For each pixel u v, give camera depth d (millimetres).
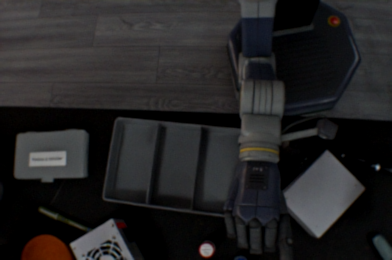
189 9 1597
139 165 682
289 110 1182
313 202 567
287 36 1238
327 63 1193
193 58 1532
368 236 599
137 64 1559
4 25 1723
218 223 640
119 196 671
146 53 1567
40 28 1682
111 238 592
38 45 1657
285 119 672
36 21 1697
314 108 1202
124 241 590
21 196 699
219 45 1533
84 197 682
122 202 636
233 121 684
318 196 569
